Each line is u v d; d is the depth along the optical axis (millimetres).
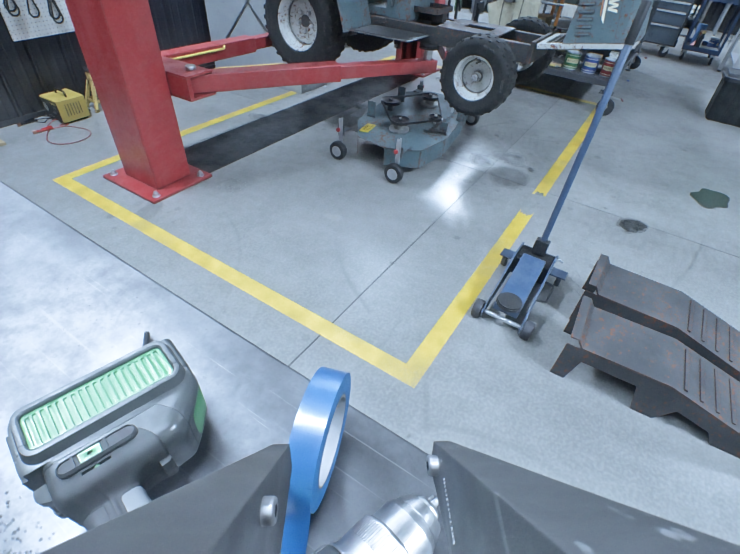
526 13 3383
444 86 2232
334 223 2118
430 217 2206
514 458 1241
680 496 1174
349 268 1860
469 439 1280
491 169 2671
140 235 1963
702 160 2995
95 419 237
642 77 4676
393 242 2023
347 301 1703
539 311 1718
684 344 1467
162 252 1877
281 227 2068
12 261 443
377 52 4785
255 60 3642
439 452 119
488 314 1637
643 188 2598
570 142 3085
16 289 412
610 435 1311
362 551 214
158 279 1743
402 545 217
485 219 2221
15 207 520
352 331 1584
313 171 2522
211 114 3126
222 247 1926
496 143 2989
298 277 1797
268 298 1692
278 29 2642
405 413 1336
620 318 1468
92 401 248
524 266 1724
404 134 2564
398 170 2373
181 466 292
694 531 55
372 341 1553
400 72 2455
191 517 63
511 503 68
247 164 2549
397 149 2347
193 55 2350
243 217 2117
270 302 1676
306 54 2626
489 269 1905
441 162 2706
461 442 1271
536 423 1332
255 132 2901
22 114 2876
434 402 1372
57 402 245
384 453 307
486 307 1656
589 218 2288
